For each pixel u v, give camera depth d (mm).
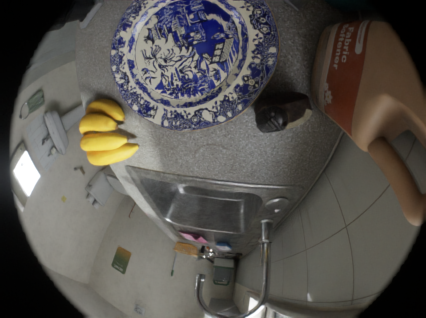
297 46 118
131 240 1433
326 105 118
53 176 600
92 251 953
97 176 1329
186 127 197
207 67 152
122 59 133
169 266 1247
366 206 101
